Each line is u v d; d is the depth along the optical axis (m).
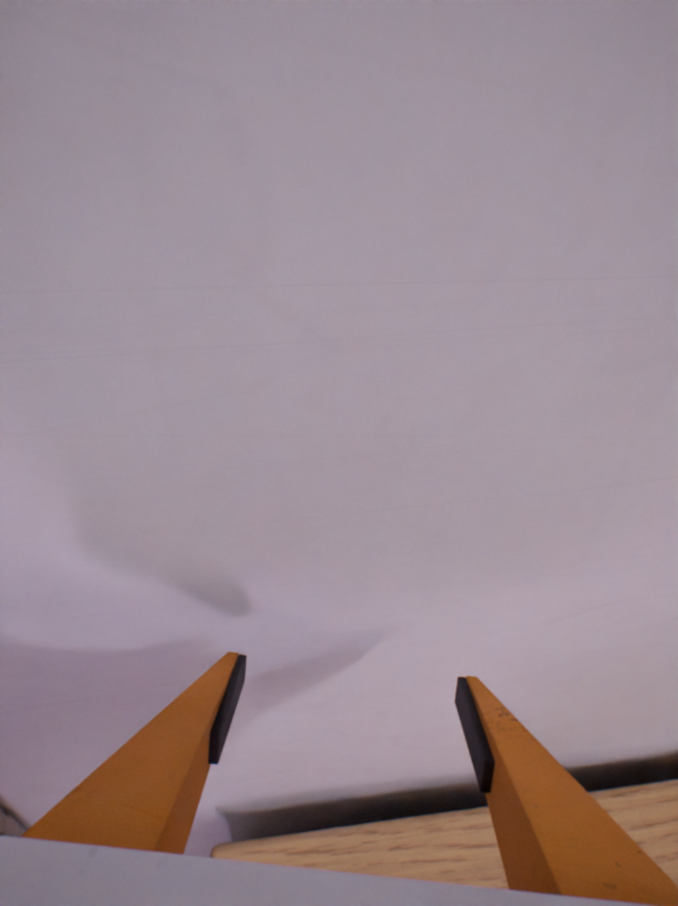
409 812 0.358
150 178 0.083
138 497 0.129
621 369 0.121
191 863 0.059
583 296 0.107
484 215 0.093
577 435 0.134
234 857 0.278
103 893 0.055
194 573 0.152
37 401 0.107
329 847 0.283
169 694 0.200
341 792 0.309
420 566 0.164
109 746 0.225
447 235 0.095
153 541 0.141
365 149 0.084
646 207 0.096
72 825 0.090
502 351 0.113
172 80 0.075
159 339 0.102
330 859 0.280
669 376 0.124
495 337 0.111
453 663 0.213
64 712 0.199
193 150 0.081
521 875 0.102
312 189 0.087
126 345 0.102
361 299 0.101
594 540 0.166
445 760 0.294
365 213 0.091
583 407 0.127
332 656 0.196
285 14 0.072
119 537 0.138
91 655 0.175
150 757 0.108
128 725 0.214
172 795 0.099
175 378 0.108
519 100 0.082
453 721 0.255
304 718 0.231
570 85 0.082
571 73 0.081
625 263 0.103
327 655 0.195
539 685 0.239
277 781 0.282
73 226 0.086
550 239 0.098
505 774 0.115
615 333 0.114
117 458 0.120
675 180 0.093
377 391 0.116
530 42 0.077
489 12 0.074
